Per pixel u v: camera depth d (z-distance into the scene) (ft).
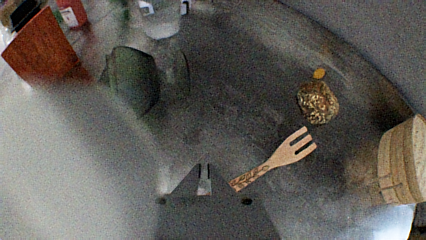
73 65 1.316
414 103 1.185
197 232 0.239
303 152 1.219
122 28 1.530
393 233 0.996
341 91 1.511
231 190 0.473
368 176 1.217
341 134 1.338
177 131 1.216
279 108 1.358
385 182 1.120
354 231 1.028
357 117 1.426
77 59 1.319
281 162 1.178
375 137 1.373
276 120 1.319
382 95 1.388
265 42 1.608
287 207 1.092
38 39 0.833
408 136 0.952
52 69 1.121
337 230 1.034
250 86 1.402
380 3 0.843
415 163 0.808
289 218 1.064
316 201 1.118
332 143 1.298
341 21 1.231
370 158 1.284
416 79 1.015
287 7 1.385
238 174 1.151
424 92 1.005
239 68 1.456
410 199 0.850
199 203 0.324
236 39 1.579
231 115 1.297
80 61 1.352
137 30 1.528
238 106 1.328
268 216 0.278
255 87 1.404
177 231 0.238
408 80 1.102
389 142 1.192
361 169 1.237
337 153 1.270
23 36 0.689
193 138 1.210
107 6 1.669
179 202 0.323
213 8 1.734
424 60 0.825
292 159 1.196
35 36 0.792
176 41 1.505
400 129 1.108
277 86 1.431
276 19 1.541
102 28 1.521
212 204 0.322
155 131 1.200
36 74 0.984
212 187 0.492
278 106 1.364
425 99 1.034
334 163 1.237
